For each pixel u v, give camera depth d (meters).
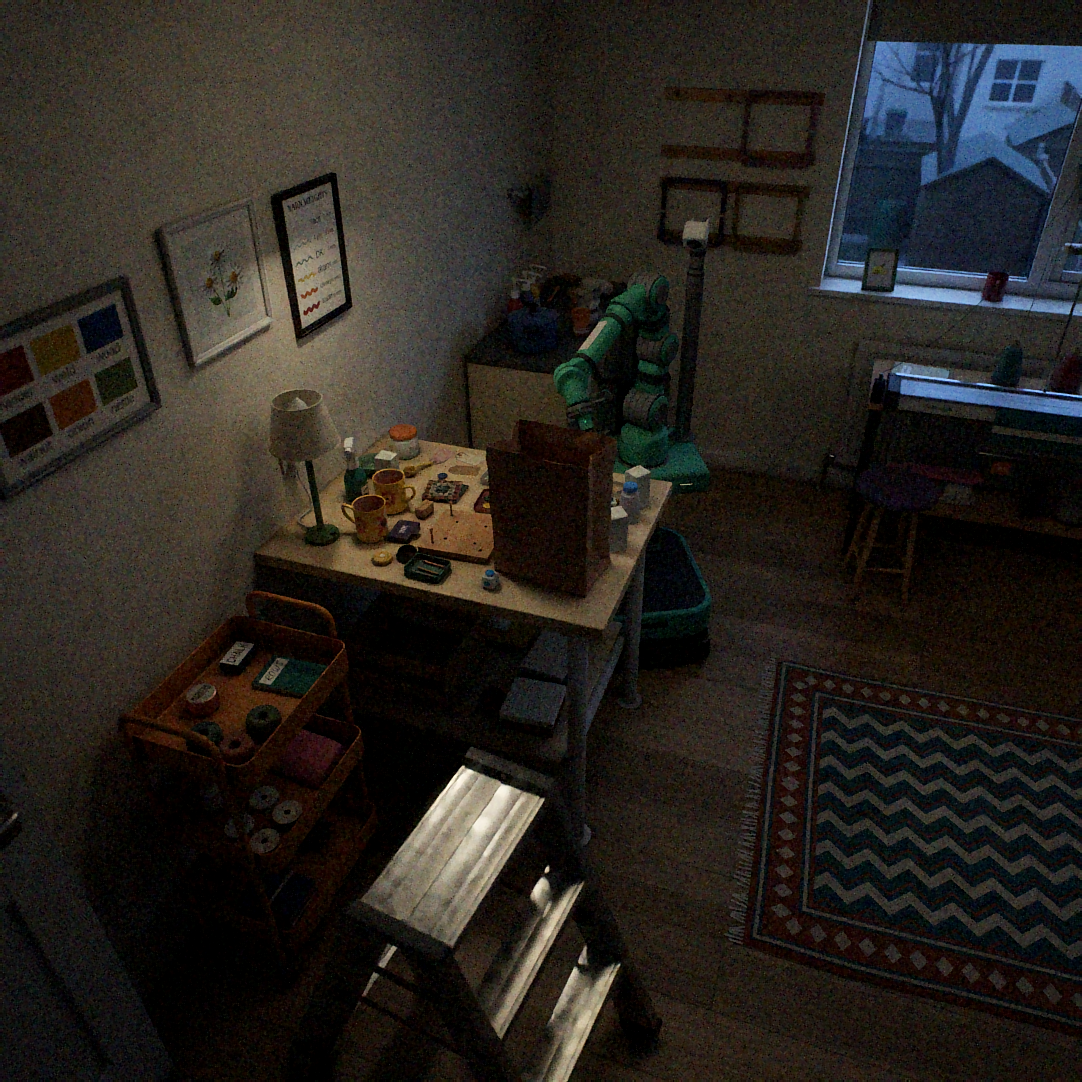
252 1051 2.050
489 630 2.770
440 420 3.179
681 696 3.003
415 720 2.484
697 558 3.676
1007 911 2.322
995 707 2.940
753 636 3.260
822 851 2.478
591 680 2.613
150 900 2.124
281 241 2.114
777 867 2.436
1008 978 2.172
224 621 2.195
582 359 2.365
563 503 1.961
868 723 2.883
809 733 2.849
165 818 2.044
